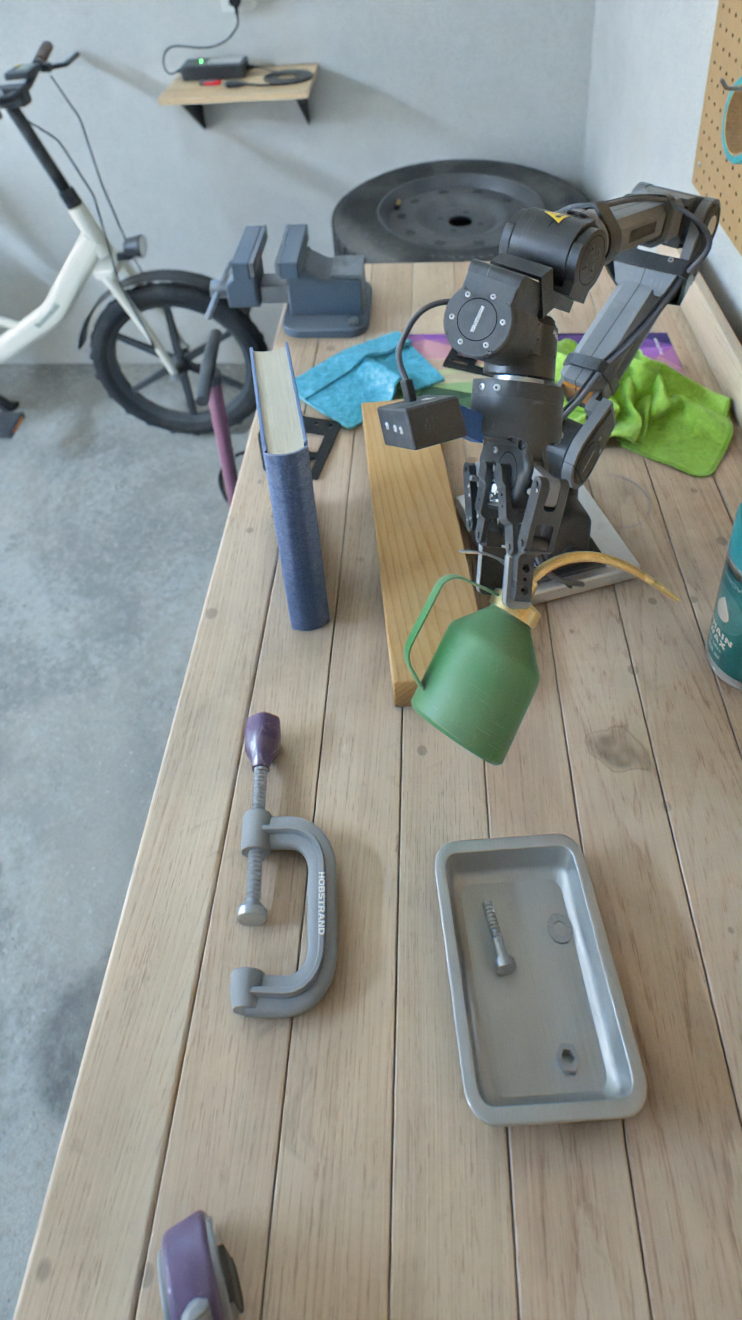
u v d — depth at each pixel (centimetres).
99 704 171.3
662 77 145.4
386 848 63.5
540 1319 43.5
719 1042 52.2
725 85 86.7
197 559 202.1
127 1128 51.2
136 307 214.7
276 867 63.0
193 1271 42.3
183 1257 42.9
